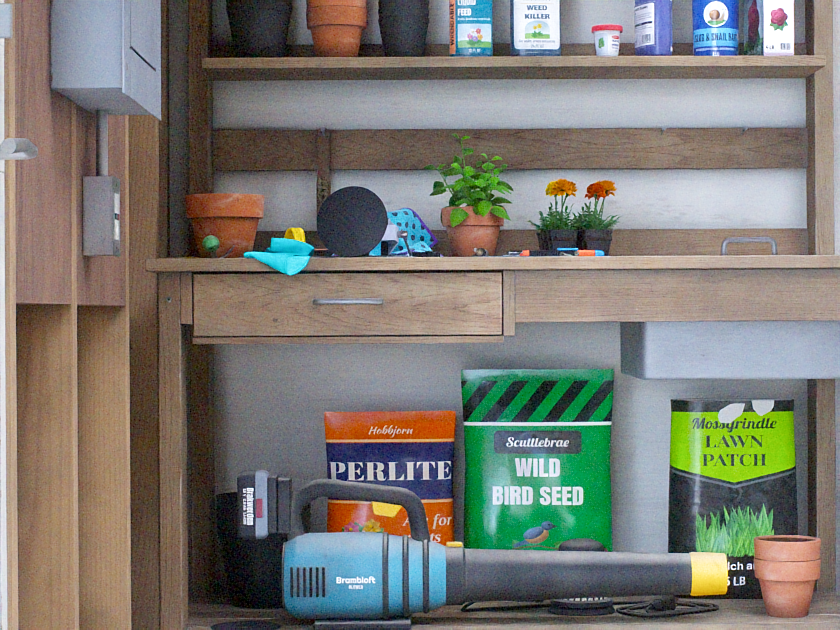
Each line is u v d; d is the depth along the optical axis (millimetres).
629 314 3352
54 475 2795
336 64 3705
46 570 2795
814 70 3778
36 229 2533
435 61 3705
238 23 3753
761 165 3887
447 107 3913
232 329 3348
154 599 3714
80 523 3315
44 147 2590
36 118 2535
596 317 3352
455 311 3349
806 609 3510
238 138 3885
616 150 3886
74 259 2813
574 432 3757
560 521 3742
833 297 3352
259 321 3348
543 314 3351
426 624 3456
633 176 3914
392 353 3914
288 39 3912
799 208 3915
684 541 3739
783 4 3731
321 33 3763
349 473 3759
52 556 2795
